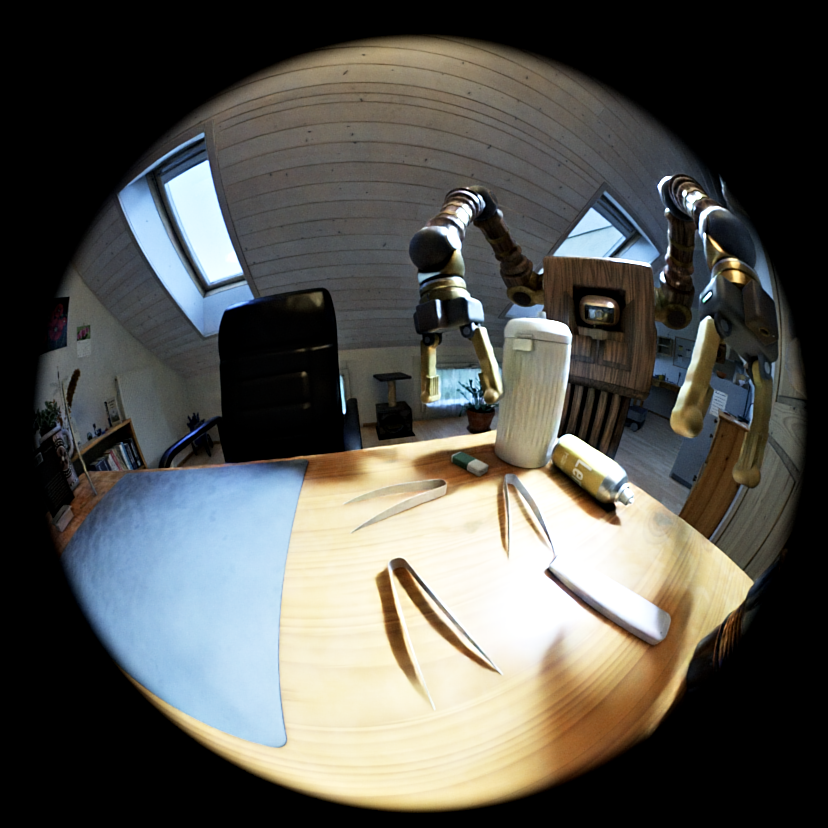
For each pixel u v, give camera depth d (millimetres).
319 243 938
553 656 78
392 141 430
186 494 210
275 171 411
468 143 450
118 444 525
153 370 992
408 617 127
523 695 56
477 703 58
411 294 1549
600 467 218
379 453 371
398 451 377
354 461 345
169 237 427
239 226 604
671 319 277
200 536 154
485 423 2164
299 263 1027
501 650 94
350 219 842
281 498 245
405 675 81
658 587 87
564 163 445
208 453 1675
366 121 297
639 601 81
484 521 224
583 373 465
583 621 96
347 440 459
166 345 1040
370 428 2410
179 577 95
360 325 1794
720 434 443
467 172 627
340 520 225
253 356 617
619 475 195
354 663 87
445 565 174
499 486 281
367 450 380
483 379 262
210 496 221
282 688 52
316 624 111
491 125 325
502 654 91
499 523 219
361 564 173
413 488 270
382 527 219
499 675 76
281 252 899
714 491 451
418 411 2561
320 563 168
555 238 1025
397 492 266
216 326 1232
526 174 590
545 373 259
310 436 698
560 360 254
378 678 78
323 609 125
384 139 413
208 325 1197
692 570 74
